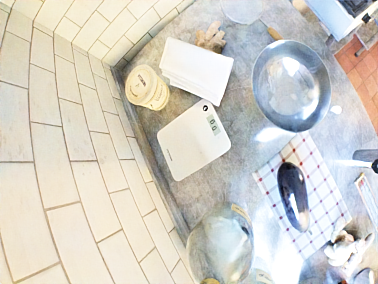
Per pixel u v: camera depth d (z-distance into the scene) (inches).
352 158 14.20
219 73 17.96
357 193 13.65
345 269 11.42
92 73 19.40
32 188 7.18
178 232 18.72
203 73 18.64
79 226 9.05
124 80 26.12
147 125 23.85
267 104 18.05
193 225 20.56
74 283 6.59
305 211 13.61
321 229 15.00
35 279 4.84
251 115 19.09
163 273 13.19
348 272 11.07
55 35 14.74
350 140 14.53
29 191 6.91
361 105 14.05
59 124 11.34
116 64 25.92
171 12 23.26
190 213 20.81
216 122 19.77
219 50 20.13
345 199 14.24
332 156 15.33
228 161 19.68
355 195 13.74
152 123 23.58
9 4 8.48
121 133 19.39
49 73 12.12
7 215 5.08
